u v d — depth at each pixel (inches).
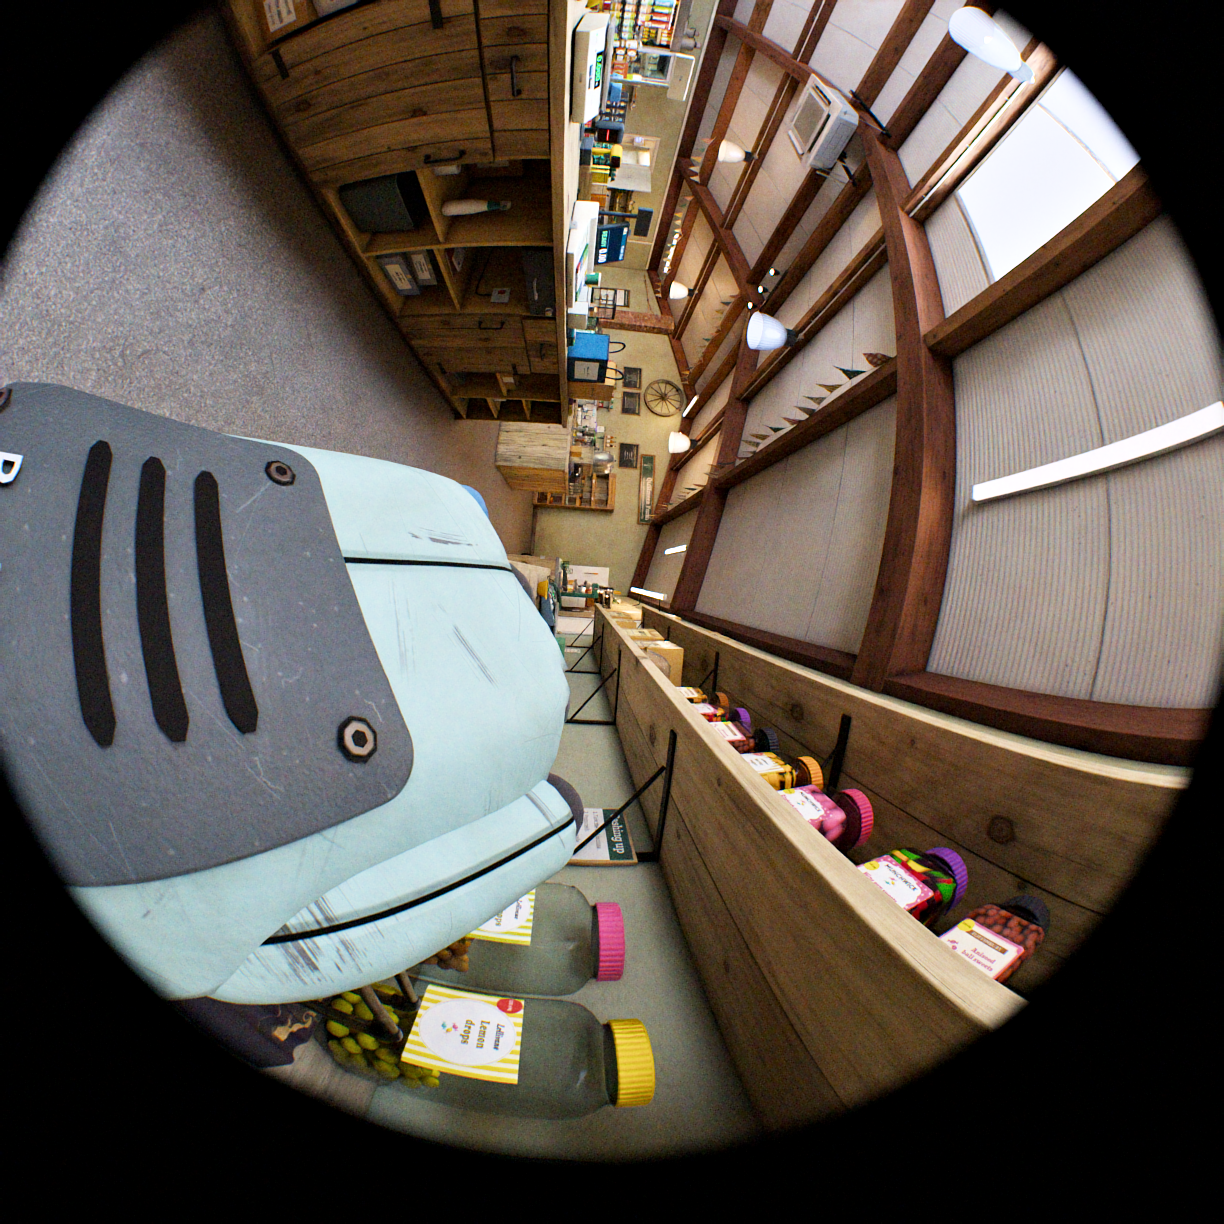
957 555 55.66
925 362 63.71
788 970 5.22
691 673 58.67
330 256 44.23
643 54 152.62
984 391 53.73
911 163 73.91
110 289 10.94
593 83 26.18
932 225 68.90
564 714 1.98
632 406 406.14
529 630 2.04
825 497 114.20
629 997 8.40
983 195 43.75
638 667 35.50
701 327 354.46
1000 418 48.90
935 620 56.03
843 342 123.03
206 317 25.04
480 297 67.29
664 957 11.06
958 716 35.81
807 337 153.56
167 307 19.05
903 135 72.35
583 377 94.53
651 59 146.85
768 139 158.15
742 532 177.45
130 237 10.53
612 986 9.15
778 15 78.62
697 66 161.93
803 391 151.52
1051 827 4.54
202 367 26.57
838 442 114.20
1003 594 42.04
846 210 124.37
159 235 14.02
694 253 320.82
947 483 59.97
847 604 87.15
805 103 88.59
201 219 18.46
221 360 29.29
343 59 14.47
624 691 42.27
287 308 38.61
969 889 6.86
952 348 61.15
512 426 194.96
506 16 14.55
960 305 60.90
